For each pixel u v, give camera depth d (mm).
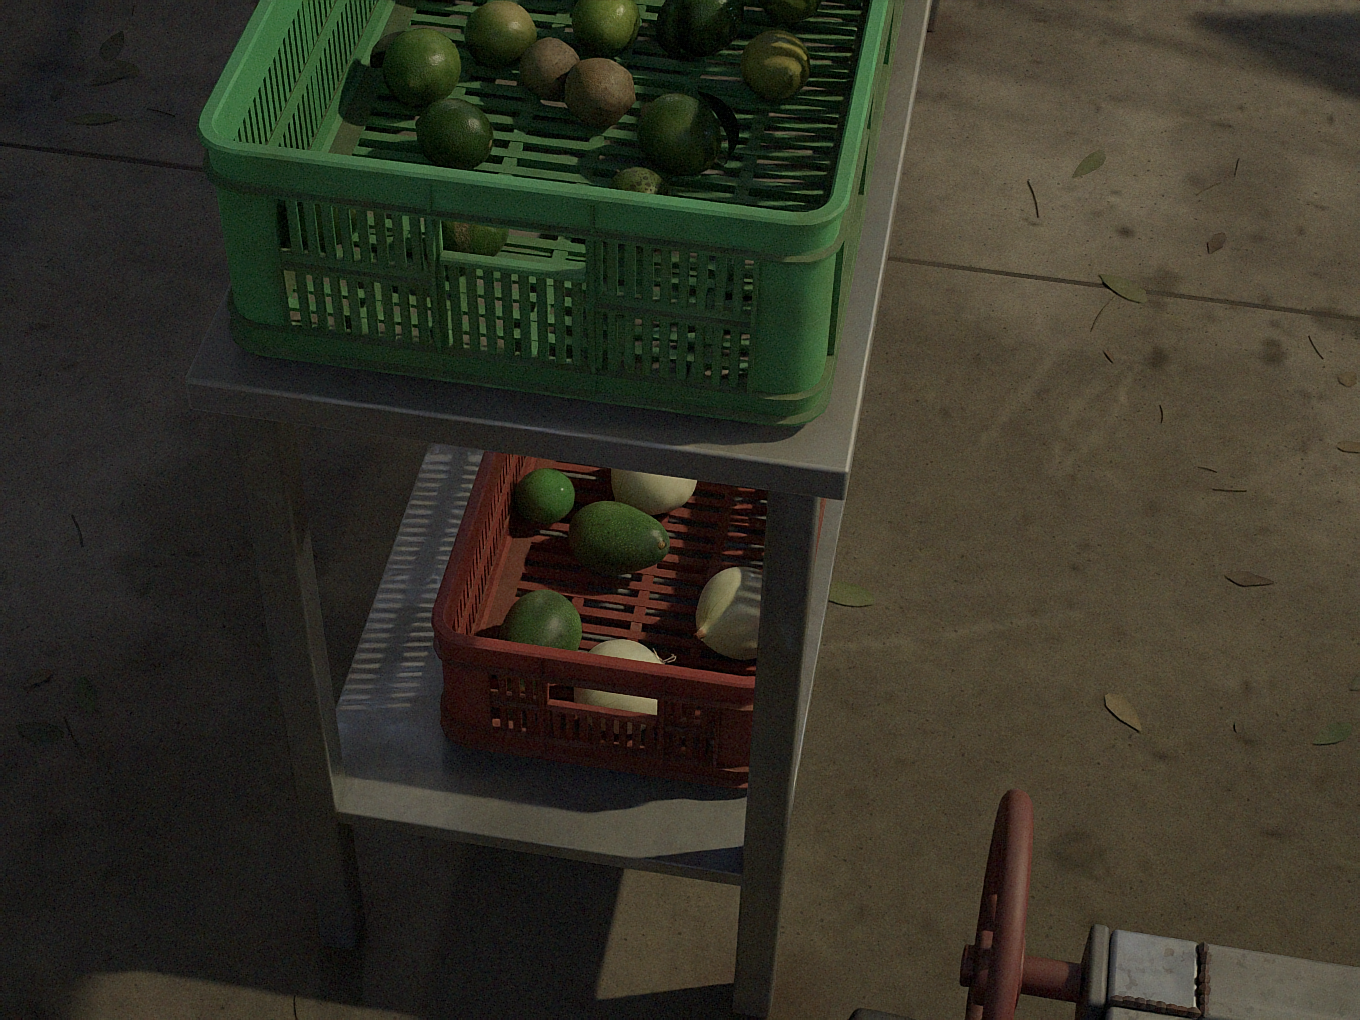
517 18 1772
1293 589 2457
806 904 2174
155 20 3117
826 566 2174
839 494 1550
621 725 1953
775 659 1718
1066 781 2278
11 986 2097
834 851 2216
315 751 1907
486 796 1985
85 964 2114
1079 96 3043
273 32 1568
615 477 2159
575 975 2116
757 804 1854
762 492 2216
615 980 2114
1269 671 2379
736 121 1707
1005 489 2549
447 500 2223
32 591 2420
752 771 1823
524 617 2018
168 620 2396
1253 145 2979
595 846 1952
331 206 1482
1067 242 2839
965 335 2720
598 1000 2099
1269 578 2467
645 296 1487
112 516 2495
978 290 2775
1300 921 2172
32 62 3048
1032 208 2883
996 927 1219
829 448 1548
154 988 2098
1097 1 3192
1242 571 2471
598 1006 2095
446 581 1946
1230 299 2775
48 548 2461
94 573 2439
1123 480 2562
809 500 1588
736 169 1725
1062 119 3008
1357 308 2767
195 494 2520
